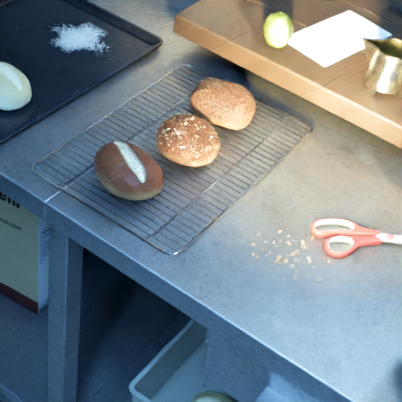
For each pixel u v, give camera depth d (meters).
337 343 1.129
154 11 1.699
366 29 1.584
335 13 1.620
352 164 1.415
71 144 1.336
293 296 1.181
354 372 1.097
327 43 1.529
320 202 1.334
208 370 1.238
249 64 1.497
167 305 1.978
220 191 1.324
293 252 1.245
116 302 1.965
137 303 1.971
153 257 1.203
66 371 1.555
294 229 1.281
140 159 1.245
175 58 1.583
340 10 1.631
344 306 1.179
